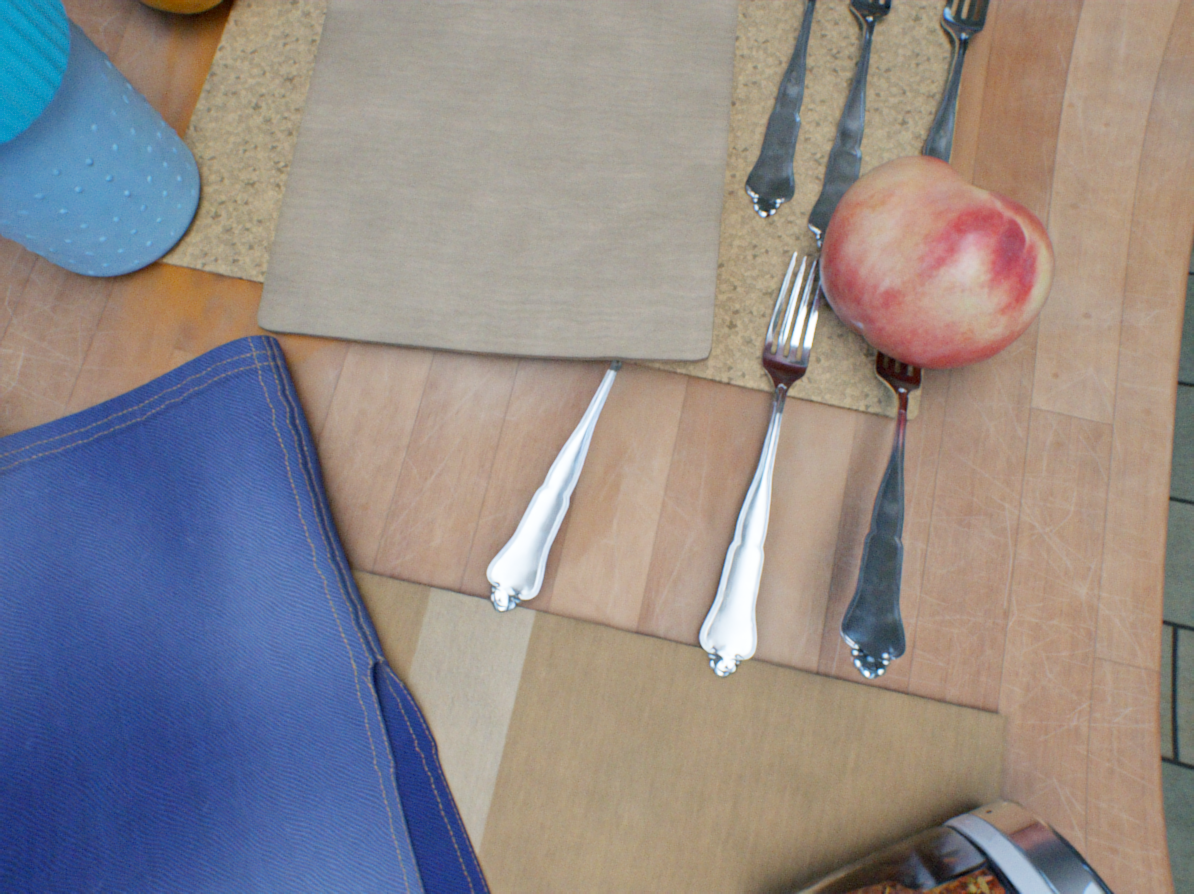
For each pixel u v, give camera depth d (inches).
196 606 12.96
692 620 13.42
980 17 15.80
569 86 15.28
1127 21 16.09
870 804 12.61
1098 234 15.10
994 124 15.61
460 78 15.30
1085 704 13.18
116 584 13.19
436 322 14.18
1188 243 15.09
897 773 12.72
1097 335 14.65
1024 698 13.19
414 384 14.28
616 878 12.33
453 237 14.56
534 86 15.28
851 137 15.07
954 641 13.39
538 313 14.10
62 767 12.56
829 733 12.85
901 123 15.39
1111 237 15.09
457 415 14.16
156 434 13.53
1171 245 15.06
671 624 13.40
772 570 13.62
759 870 12.38
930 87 15.58
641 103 15.16
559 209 14.59
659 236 14.03
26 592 13.15
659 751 12.76
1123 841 12.74
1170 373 14.50
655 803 12.59
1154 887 12.63
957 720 12.91
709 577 13.58
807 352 14.18
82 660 12.92
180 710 12.67
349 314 14.21
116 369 14.28
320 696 12.40
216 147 15.10
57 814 12.39
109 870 12.04
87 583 13.19
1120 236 15.10
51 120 11.18
